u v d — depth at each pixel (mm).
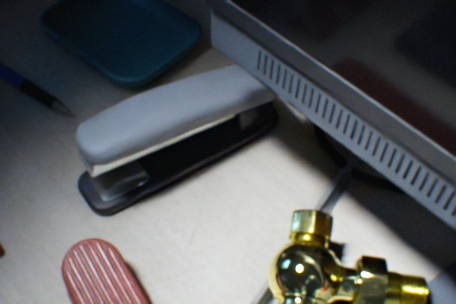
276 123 419
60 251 358
